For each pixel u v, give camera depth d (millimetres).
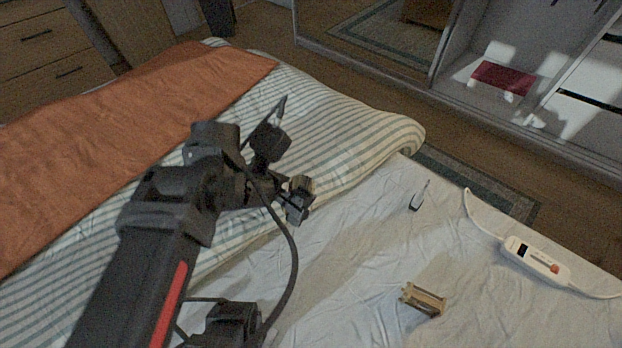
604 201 1259
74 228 589
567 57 1592
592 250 1124
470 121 1604
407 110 1706
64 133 770
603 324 497
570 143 1371
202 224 236
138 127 774
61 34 1564
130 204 224
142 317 174
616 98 1146
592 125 1260
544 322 503
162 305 190
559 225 1197
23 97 1590
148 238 210
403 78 1728
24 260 542
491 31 1778
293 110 806
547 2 1509
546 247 589
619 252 945
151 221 211
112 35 1775
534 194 1298
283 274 577
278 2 2752
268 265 590
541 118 1392
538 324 502
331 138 709
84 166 691
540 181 1341
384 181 714
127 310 176
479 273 562
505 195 1295
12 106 1576
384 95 1808
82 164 695
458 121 1626
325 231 634
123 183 651
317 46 2082
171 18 2349
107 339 166
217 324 373
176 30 2422
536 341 486
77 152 722
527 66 1757
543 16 1556
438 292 544
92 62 1742
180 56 1069
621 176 1236
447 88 1687
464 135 1554
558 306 518
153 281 188
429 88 1692
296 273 229
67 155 717
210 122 311
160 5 1863
